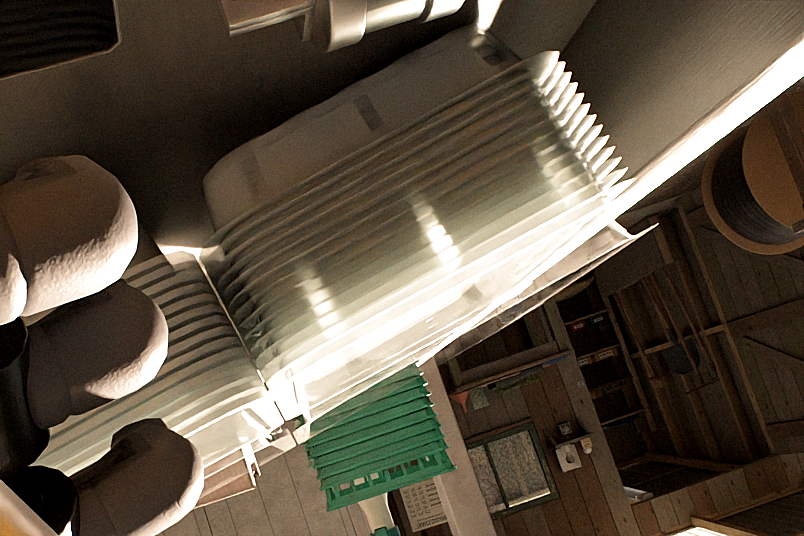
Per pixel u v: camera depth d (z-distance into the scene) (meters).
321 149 0.223
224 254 0.228
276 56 0.215
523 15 0.240
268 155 0.226
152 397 0.216
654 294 6.956
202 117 0.236
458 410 5.716
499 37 0.249
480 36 0.227
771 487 5.654
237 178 0.225
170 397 0.212
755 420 6.201
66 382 0.074
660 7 0.223
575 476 5.673
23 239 0.059
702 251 5.735
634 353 7.628
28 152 0.221
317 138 0.224
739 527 5.105
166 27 0.185
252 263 0.224
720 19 0.202
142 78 0.204
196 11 0.183
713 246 5.614
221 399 0.213
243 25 0.157
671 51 0.225
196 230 0.333
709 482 5.661
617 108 0.262
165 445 0.084
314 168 0.222
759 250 2.902
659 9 0.224
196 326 0.215
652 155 0.251
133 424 0.090
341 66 0.233
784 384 5.374
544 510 5.657
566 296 7.826
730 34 0.200
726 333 5.815
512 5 0.231
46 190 0.060
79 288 0.064
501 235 0.218
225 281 0.228
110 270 0.065
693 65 0.218
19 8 0.140
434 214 0.219
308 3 0.157
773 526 5.179
